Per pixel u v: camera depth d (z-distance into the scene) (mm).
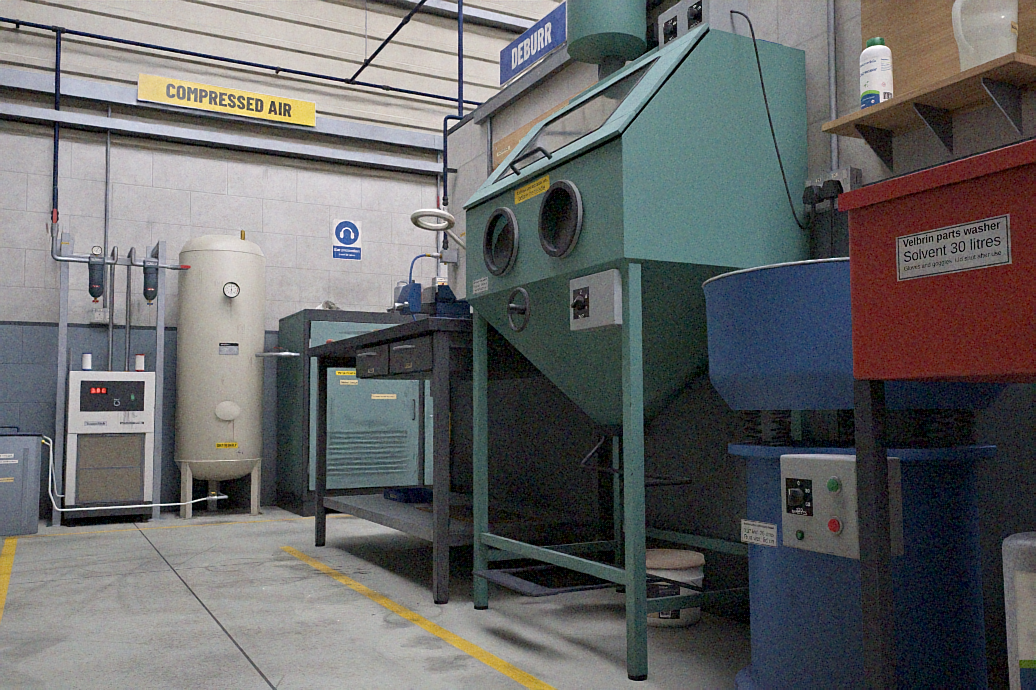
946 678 1594
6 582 3278
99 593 3052
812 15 2379
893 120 2044
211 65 5903
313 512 5260
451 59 6731
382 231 6354
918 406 1589
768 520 1738
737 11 2245
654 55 2382
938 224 1159
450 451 4406
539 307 2481
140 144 5655
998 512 1881
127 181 5598
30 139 5368
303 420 5266
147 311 5600
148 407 5075
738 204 2225
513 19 6868
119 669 2140
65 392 5361
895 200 1219
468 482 4212
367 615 2671
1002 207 1084
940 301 1153
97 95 5484
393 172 6432
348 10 6378
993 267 1091
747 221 2235
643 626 2022
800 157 2333
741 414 2572
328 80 6253
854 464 1449
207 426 5189
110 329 5303
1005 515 1867
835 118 2276
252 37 6028
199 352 5223
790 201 2202
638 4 2858
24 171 5342
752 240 2238
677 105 2155
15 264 5287
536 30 3827
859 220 1271
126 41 5585
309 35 6232
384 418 5477
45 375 5319
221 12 5964
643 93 2147
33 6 5451
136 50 5685
